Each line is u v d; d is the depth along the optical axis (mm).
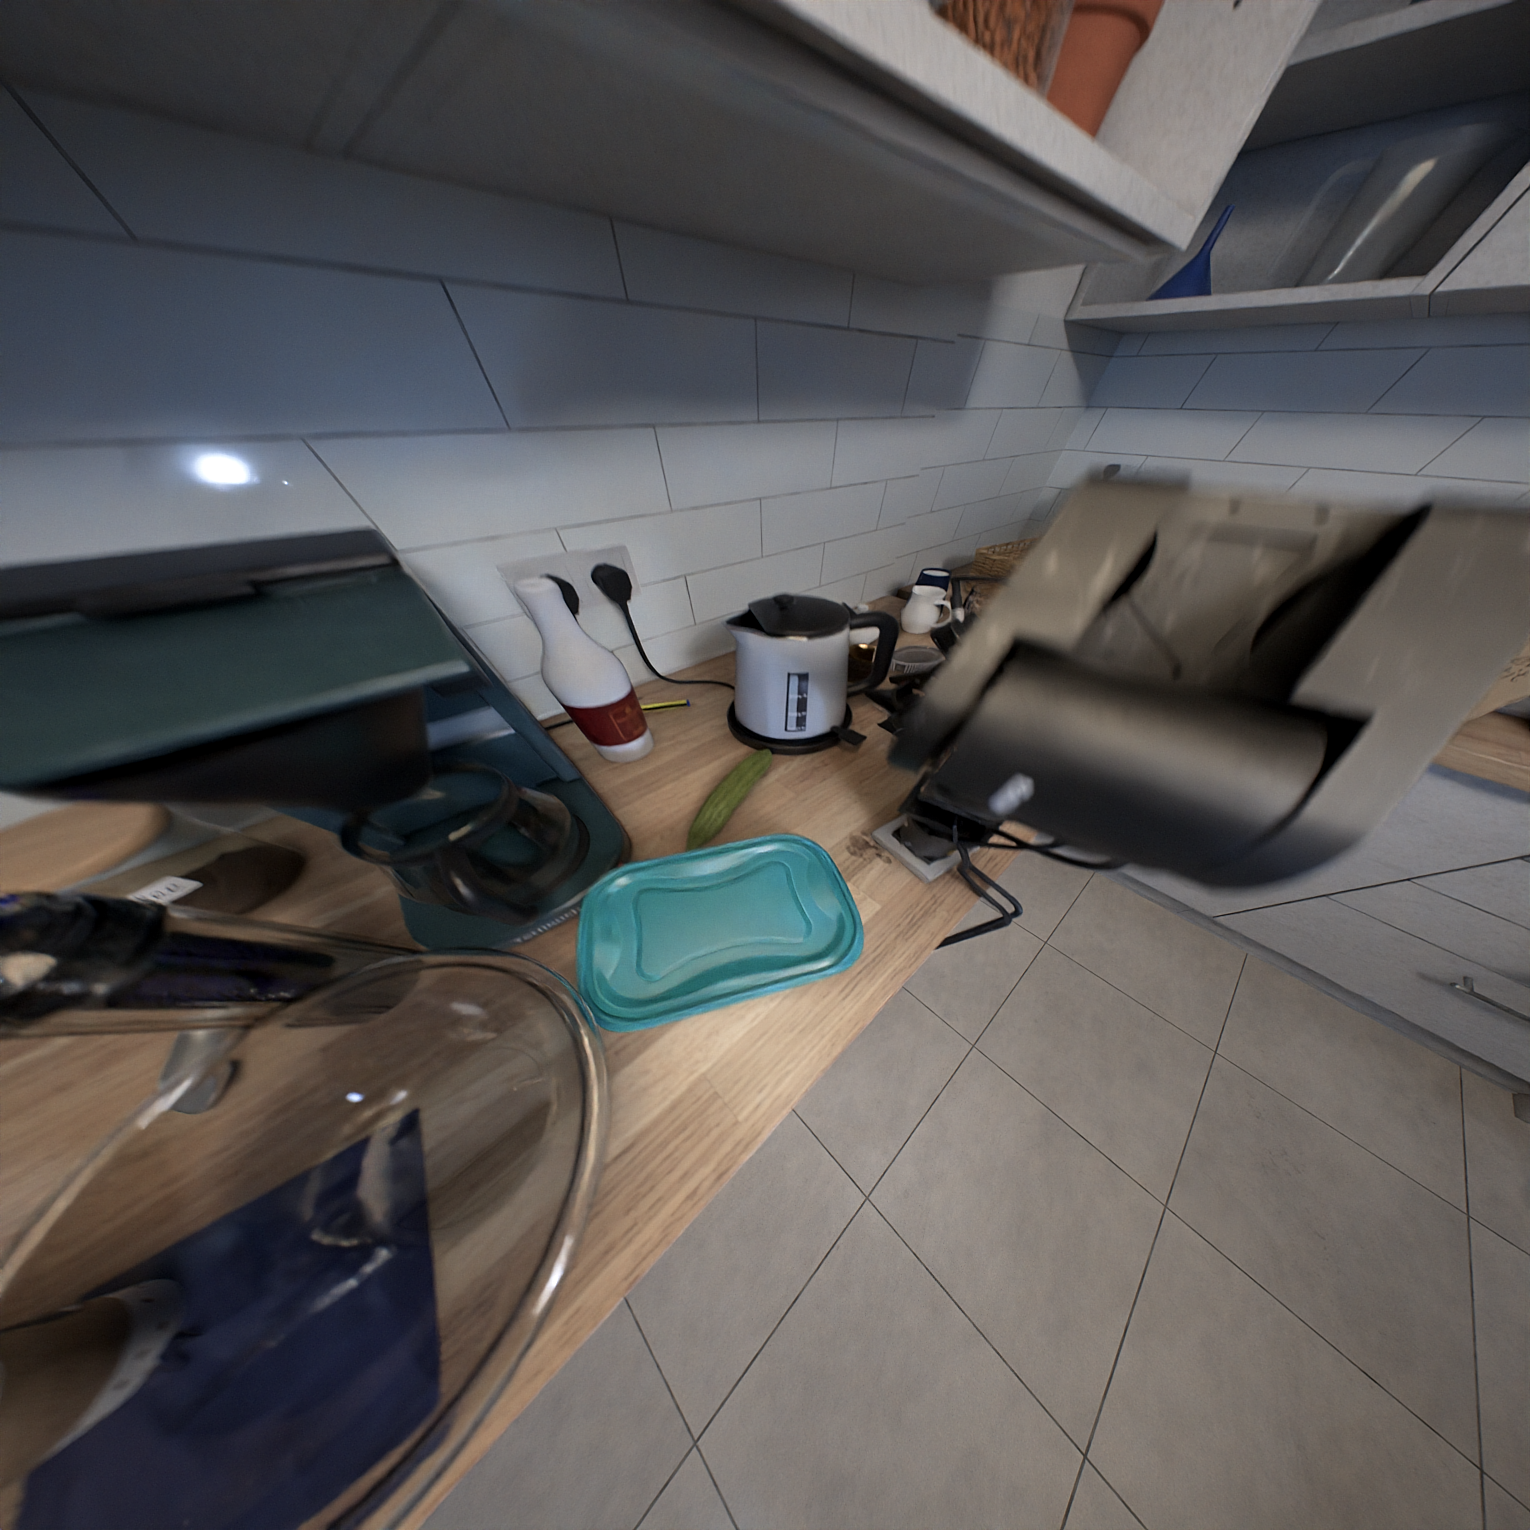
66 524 263
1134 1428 600
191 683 151
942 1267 708
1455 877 682
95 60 169
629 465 444
